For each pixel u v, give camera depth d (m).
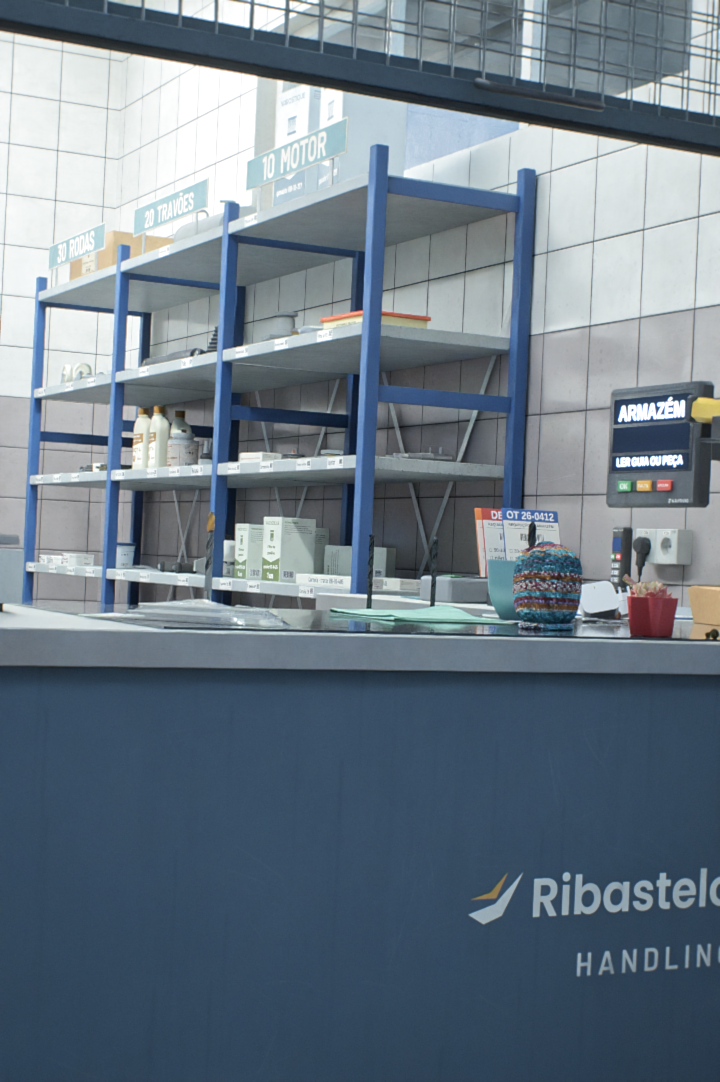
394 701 2.120
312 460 4.538
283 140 5.039
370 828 2.107
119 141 7.363
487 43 7.453
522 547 4.182
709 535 3.843
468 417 4.766
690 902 2.319
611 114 2.563
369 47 7.890
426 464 4.411
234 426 6.089
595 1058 2.255
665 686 2.298
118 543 6.021
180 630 1.976
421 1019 2.142
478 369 4.731
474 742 2.170
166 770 1.991
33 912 1.924
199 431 6.047
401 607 3.782
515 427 4.482
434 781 2.146
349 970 2.097
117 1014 1.969
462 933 2.166
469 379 4.770
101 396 6.487
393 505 5.117
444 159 5.097
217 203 6.392
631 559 3.763
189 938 2.006
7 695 1.909
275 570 4.822
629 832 2.275
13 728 1.912
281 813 2.055
